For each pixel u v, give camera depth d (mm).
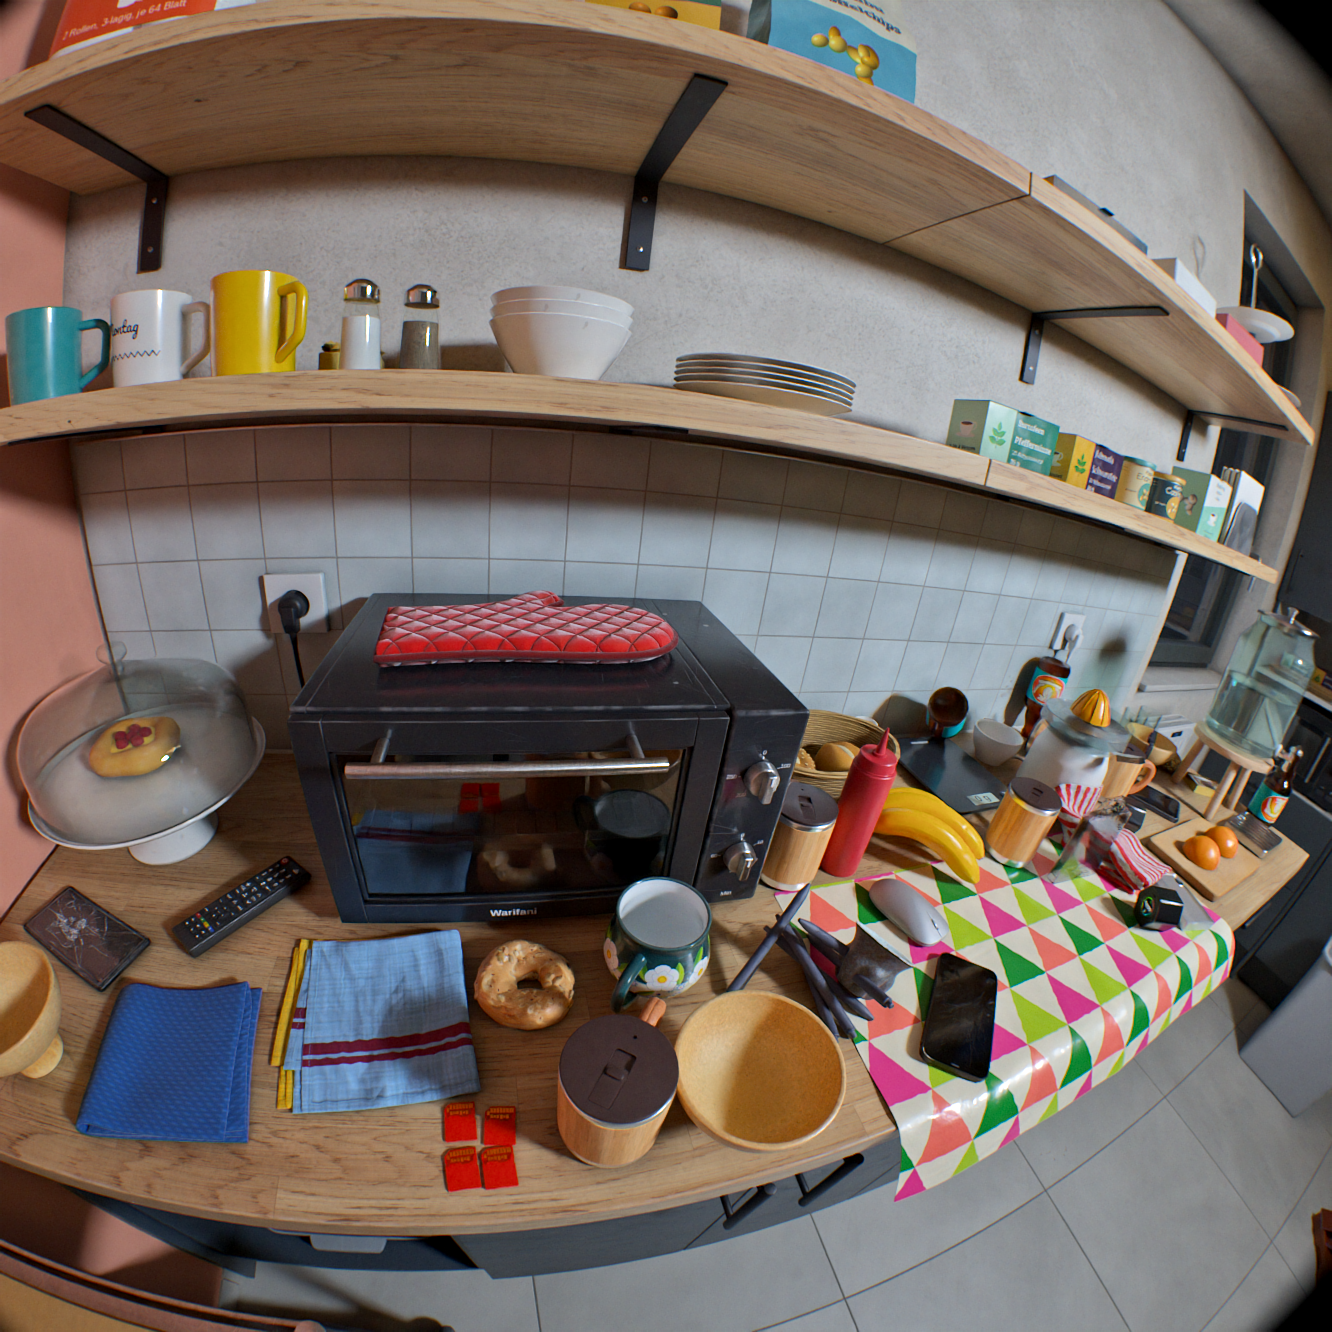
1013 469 487
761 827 518
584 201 518
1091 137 525
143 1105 261
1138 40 407
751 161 441
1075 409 760
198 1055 317
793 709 465
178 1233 437
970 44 445
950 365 689
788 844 572
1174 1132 821
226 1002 366
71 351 329
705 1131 292
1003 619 913
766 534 745
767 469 703
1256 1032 963
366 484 607
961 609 879
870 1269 707
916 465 465
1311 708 1120
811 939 524
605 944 458
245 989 382
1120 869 602
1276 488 1097
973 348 682
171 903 454
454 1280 667
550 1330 604
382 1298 602
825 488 731
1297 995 828
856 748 810
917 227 509
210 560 595
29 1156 186
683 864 515
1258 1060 885
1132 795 813
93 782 454
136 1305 157
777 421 423
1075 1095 390
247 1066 327
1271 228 624
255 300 344
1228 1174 642
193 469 543
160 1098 272
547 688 454
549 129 408
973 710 999
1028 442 560
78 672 548
